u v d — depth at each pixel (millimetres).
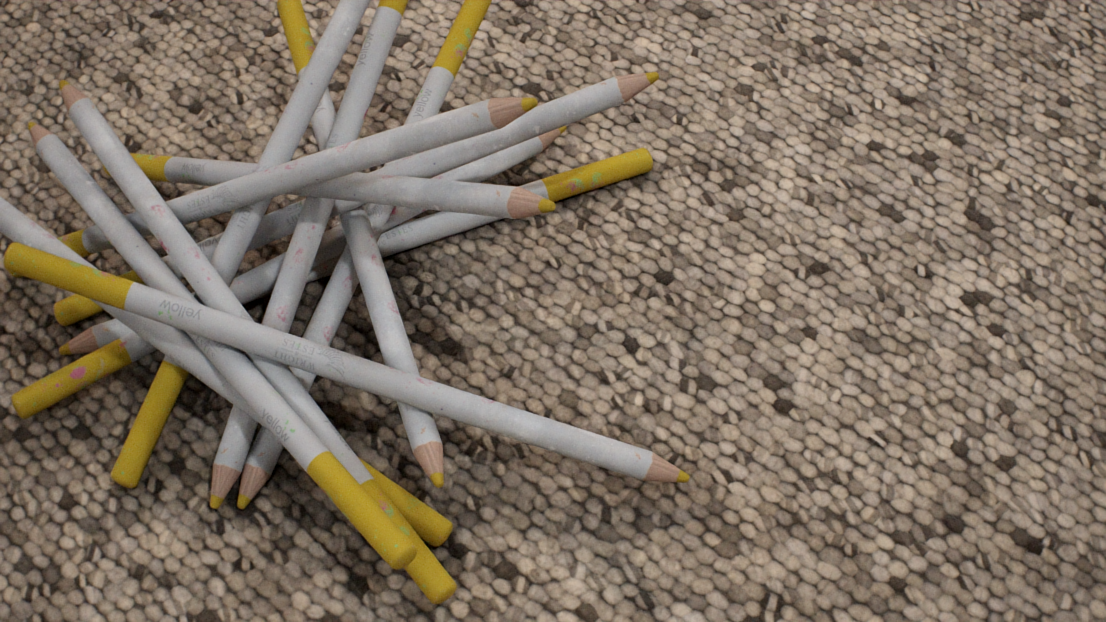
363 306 504
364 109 488
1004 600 433
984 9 596
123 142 554
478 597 437
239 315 452
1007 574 438
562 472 464
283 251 520
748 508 455
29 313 505
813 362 488
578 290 507
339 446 438
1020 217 526
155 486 461
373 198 452
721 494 458
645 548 447
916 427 472
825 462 464
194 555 446
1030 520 449
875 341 493
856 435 470
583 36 586
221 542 449
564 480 462
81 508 456
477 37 586
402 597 438
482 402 446
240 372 441
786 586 438
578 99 477
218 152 550
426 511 444
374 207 500
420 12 596
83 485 462
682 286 508
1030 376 483
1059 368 485
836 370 486
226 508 456
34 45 591
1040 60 577
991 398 478
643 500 457
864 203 530
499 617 433
